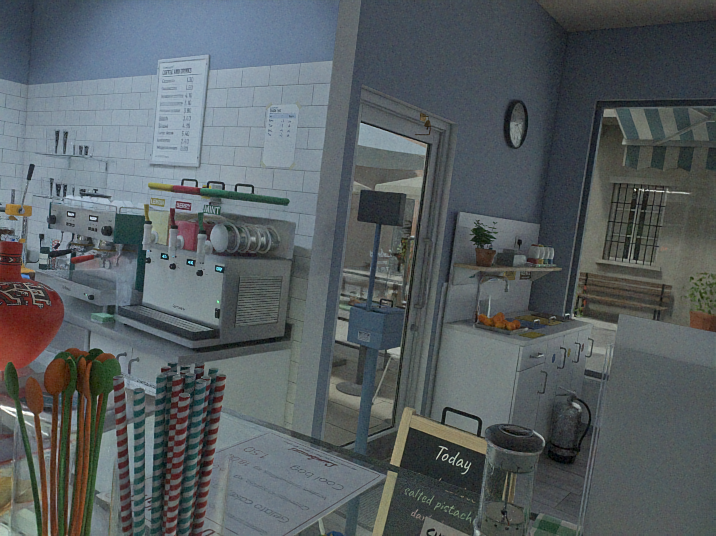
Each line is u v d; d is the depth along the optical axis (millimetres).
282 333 2779
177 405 460
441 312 3840
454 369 3798
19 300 1005
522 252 4690
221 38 3133
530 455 479
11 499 614
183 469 475
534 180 4762
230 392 2559
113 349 2645
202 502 485
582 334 4486
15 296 1006
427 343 3797
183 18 3327
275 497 708
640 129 5683
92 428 545
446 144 3678
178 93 3343
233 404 2583
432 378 3880
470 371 3730
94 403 541
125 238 2845
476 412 3706
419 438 2144
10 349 1011
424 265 3733
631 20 4428
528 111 4464
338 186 2838
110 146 3784
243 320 2568
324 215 2789
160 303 2727
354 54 2784
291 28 2828
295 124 2812
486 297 4280
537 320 4091
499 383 3614
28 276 3611
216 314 2481
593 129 4777
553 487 3669
